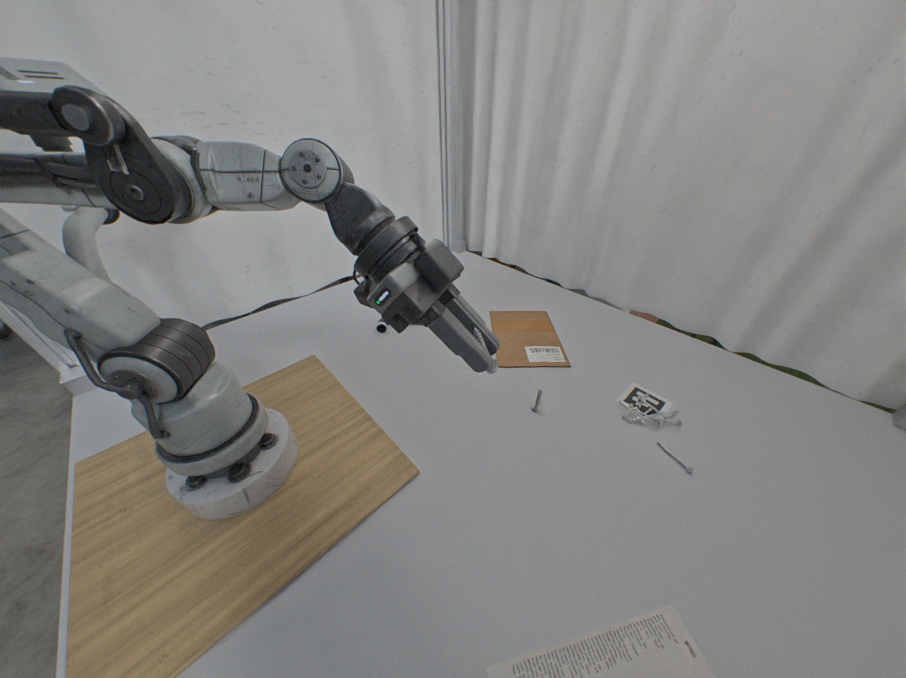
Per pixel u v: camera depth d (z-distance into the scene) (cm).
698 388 57.5
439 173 100.3
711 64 51.6
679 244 67.1
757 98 50.7
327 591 33.5
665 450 46.9
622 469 44.7
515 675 28.5
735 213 57.7
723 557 36.0
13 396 152.3
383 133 83.3
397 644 30.2
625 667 28.9
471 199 102.3
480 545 37.0
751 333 62.8
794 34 45.6
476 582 34.1
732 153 55.4
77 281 26.4
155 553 35.5
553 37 67.5
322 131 73.7
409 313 22.1
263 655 29.6
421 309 20.8
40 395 152.8
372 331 72.2
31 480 118.0
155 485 41.9
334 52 68.0
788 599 32.9
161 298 65.3
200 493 36.5
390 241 21.0
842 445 47.8
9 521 106.3
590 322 75.1
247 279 76.3
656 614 31.9
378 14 71.2
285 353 65.8
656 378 59.6
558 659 29.3
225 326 74.0
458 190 102.1
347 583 34.0
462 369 61.7
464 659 29.4
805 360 60.0
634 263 73.3
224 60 56.9
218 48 55.8
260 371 61.4
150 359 28.1
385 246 20.9
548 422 51.3
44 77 35.1
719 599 32.9
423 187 98.6
